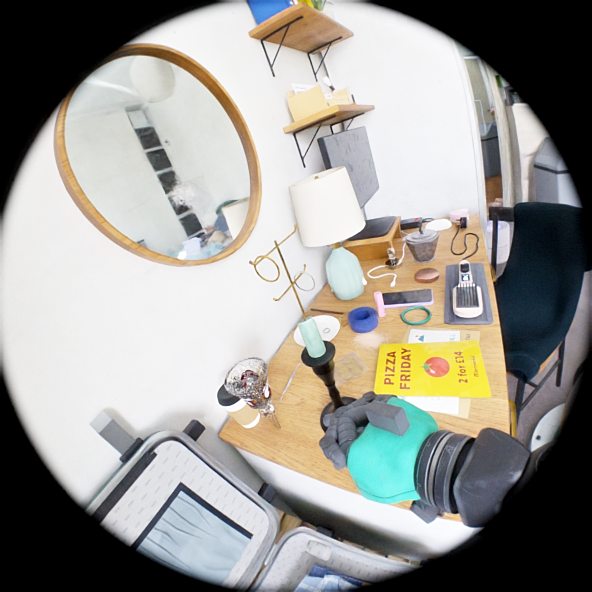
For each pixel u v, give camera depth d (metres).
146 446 0.400
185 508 0.418
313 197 0.664
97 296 0.403
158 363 0.487
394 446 0.195
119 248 0.434
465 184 1.123
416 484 0.173
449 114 0.999
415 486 0.178
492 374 0.455
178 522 0.401
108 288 0.417
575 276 0.693
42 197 0.332
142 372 0.460
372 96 1.096
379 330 0.677
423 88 0.988
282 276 0.823
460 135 1.025
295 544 0.510
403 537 0.474
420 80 0.975
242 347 0.672
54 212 0.348
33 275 0.326
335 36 0.902
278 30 0.708
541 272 0.823
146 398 0.463
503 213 0.943
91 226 0.395
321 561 0.504
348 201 0.681
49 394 0.334
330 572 0.459
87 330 0.388
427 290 0.736
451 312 0.632
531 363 0.680
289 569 0.494
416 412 0.228
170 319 0.512
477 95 3.787
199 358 0.564
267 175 0.775
